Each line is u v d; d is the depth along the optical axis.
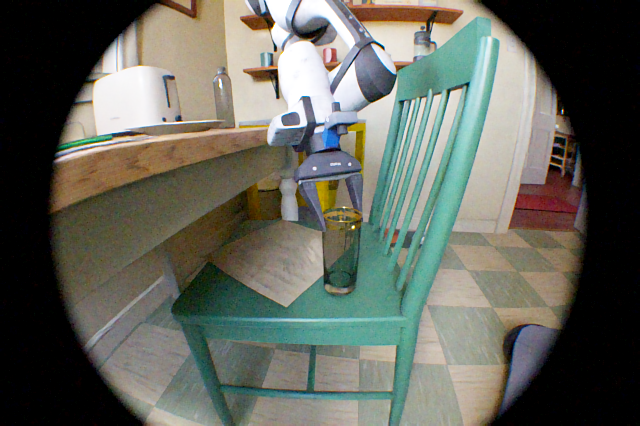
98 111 0.598
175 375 0.702
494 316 0.914
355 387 0.683
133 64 0.787
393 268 0.488
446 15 1.108
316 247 0.586
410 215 0.438
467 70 0.268
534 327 0.602
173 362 0.747
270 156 0.571
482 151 1.470
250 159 0.462
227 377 0.711
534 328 0.602
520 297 1.003
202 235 1.378
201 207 0.316
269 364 0.761
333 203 1.490
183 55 1.084
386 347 0.817
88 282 0.163
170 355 0.773
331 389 0.679
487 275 1.182
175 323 0.916
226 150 0.299
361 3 1.175
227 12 1.372
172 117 0.667
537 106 2.653
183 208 0.280
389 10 1.129
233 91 1.571
